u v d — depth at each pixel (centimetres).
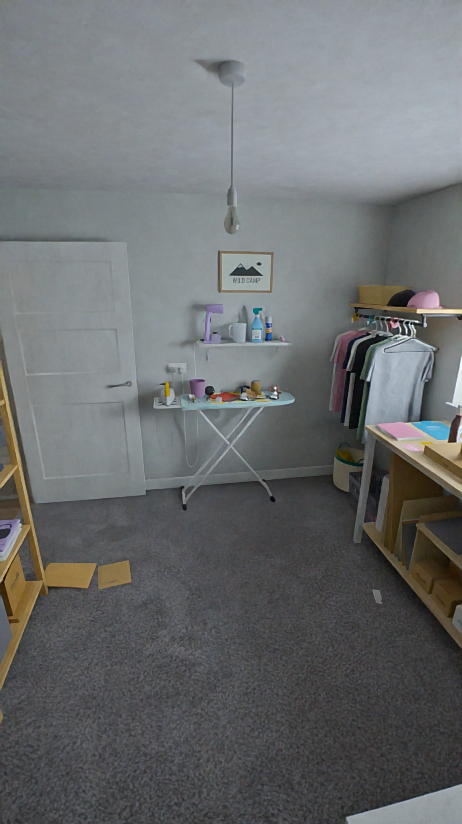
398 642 184.6
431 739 142.1
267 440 334.8
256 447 335.1
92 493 308.0
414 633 189.6
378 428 227.2
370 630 191.7
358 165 196.2
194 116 141.5
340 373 300.5
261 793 126.4
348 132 154.4
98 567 234.5
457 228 226.7
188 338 293.1
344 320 311.2
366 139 161.3
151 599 211.0
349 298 305.8
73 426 288.0
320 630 191.9
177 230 266.6
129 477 309.3
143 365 293.6
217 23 89.4
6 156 181.2
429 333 258.4
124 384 277.9
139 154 182.6
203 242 272.4
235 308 292.1
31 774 130.0
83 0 80.9
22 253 243.2
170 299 281.2
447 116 136.4
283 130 153.9
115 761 135.1
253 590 218.3
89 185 237.3
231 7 83.9
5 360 266.4
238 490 328.0
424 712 152.1
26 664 171.4
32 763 133.4
